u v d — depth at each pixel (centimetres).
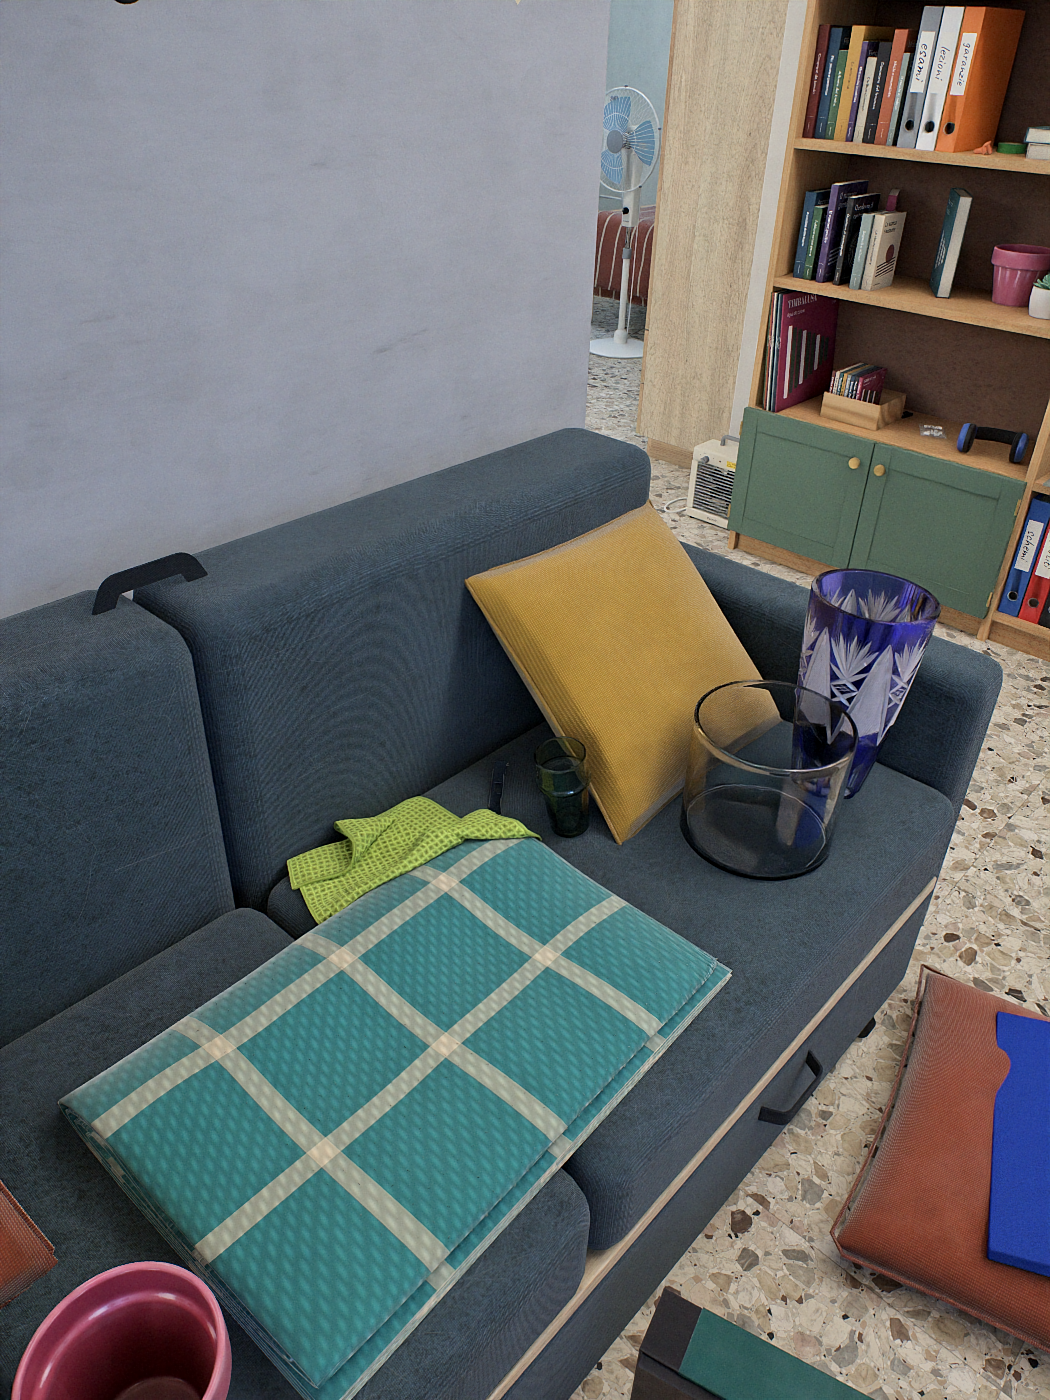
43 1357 72.8
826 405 285.2
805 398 299.5
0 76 98.2
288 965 111.6
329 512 135.1
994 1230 125.6
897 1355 124.8
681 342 357.8
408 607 131.8
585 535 154.0
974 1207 129.2
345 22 122.0
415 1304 84.7
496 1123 96.2
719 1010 113.6
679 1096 105.3
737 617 164.8
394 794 144.7
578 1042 104.2
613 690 138.5
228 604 113.9
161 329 119.9
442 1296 86.9
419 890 121.0
